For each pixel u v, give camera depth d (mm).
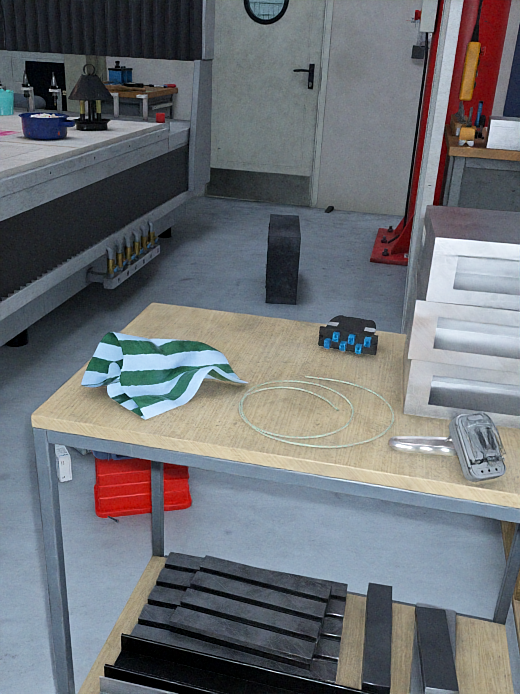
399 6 5052
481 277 975
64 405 986
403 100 5292
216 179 5855
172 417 969
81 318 3341
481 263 982
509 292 921
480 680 1330
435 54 4121
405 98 5283
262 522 2002
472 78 3008
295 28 5265
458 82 4069
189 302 3605
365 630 1377
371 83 5296
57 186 2783
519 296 912
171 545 1894
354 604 1495
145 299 3616
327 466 884
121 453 949
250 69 5452
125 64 5654
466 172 3555
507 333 1010
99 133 3398
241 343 1212
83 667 1521
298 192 5743
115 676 1272
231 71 5490
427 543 1950
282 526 1989
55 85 4053
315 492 2145
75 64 5594
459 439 862
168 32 4153
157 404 979
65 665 1147
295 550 1899
